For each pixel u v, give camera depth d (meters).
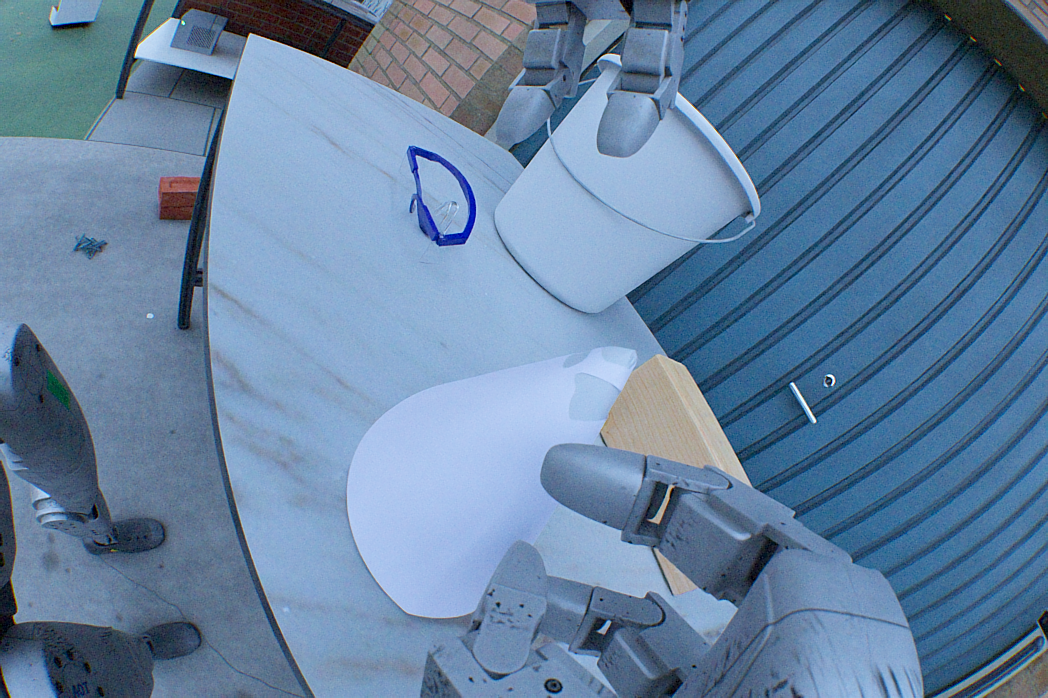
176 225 0.936
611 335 0.550
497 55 0.865
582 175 0.388
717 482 0.097
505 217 0.470
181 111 1.180
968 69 0.251
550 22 0.155
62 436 0.159
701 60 0.734
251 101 0.290
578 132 0.386
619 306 0.685
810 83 0.568
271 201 0.237
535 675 0.053
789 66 0.597
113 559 0.395
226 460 0.128
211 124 1.300
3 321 0.099
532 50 0.159
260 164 0.249
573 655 0.175
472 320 0.324
